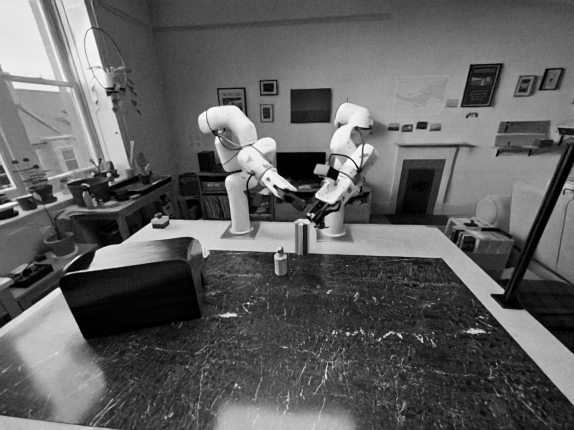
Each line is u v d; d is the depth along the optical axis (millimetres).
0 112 1601
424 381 570
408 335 686
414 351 640
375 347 654
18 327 746
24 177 1740
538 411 508
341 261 1028
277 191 784
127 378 593
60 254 1572
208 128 1020
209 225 1396
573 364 600
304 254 1078
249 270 986
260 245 1173
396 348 650
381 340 673
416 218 3314
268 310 785
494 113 2892
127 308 690
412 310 770
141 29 2665
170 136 3263
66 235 1639
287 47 2802
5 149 1645
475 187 3249
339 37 2725
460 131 2998
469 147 3061
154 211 2925
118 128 2294
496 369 591
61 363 633
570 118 2849
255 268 997
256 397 547
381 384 566
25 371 616
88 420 513
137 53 2605
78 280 628
